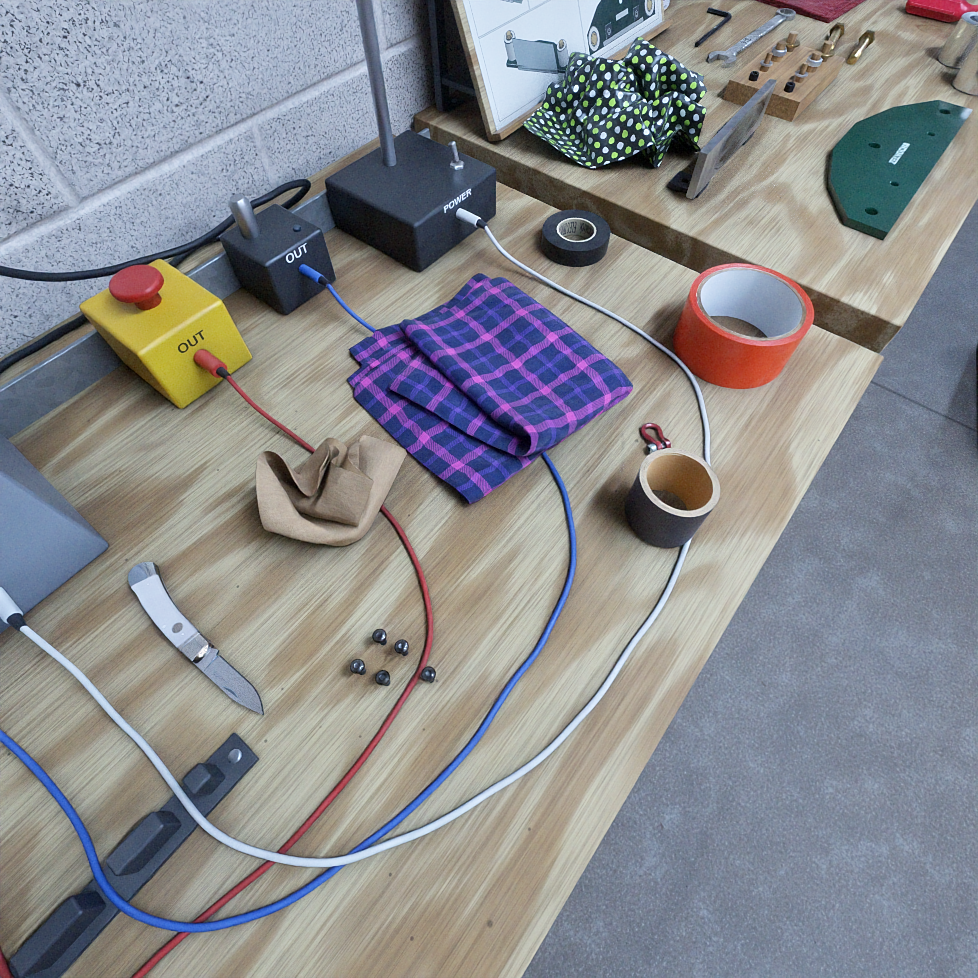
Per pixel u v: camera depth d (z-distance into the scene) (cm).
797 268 57.0
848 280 56.0
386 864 30.8
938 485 147.7
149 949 28.9
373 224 56.0
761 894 102.1
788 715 118.1
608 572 39.7
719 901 101.6
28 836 31.5
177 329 43.1
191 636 36.5
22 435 46.3
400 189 55.2
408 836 31.0
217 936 29.2
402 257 56.7
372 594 39.0
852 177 63.9
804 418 46.9
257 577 39.7
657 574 39.6
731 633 127.3
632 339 51.8
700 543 40.9
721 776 112.2
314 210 57.7
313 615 38.2
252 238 50.4
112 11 45.0
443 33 67.2
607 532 41.4
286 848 30.9
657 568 39.9
